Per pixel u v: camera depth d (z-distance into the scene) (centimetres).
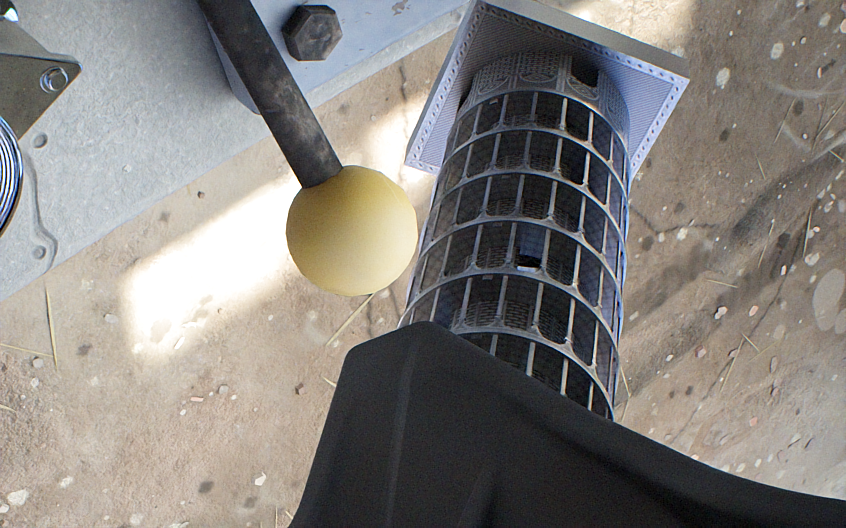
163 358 157.8
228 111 39.1
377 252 30.3
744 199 192.4
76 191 38.2
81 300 147.6
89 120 37.0
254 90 29.9
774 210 197.3
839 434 245.1
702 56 171.4
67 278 145.1
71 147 37.3
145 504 169.6
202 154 39.5
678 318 200.4
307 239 30.5
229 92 38.7
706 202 188.6
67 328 148.8
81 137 37.2
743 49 174.3
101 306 149.4
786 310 213.6
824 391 233.7
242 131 39.7
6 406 150.7
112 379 155.9
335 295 165.1
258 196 151.0
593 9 158.0
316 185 30.6
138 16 35.8
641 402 207.8
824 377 231.1
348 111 150.1
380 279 30.9
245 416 169.3
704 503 12.0
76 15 34.9
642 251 187.8
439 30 41.0
